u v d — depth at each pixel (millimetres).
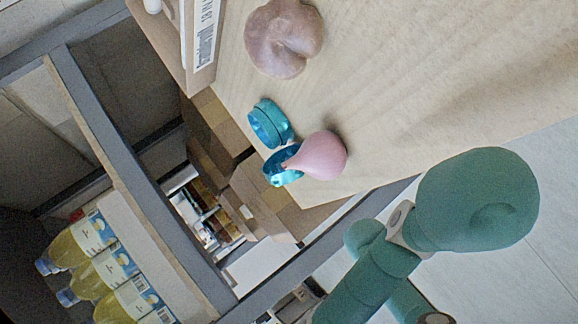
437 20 223
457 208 93
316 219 890
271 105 477
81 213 1116
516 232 90
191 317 668
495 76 211
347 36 297
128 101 1393
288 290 685
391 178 355
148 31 643
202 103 933
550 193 1643
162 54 635
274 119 469
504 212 89
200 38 468
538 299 2084
